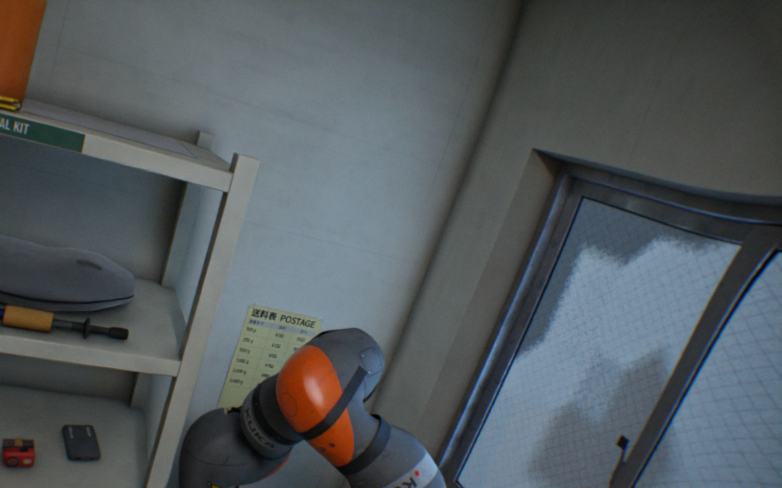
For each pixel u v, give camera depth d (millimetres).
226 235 846
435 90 1293
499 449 1289
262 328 1390
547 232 1246
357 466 850
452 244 1385
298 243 1336
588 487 1036
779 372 772
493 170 1294
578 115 1072
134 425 1254
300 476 1595
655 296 983
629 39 968
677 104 861
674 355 923
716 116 803
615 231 1098
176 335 999
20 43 807
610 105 995
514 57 1283
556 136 1123
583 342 1128
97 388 1327
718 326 834
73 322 867
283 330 1409
